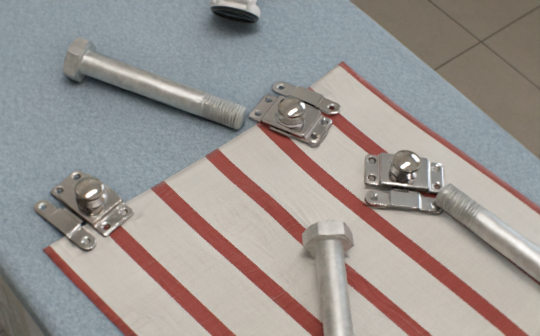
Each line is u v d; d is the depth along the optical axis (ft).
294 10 2.701
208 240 2.199
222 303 2.099
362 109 2.478
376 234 2.240
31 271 2.118
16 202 2.231
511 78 6.683
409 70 2.584
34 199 2.240
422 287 2.157
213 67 2.542
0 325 5.228
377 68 2.580
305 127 2.390
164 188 2.280
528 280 2.186
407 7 7.066
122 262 2.145
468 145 2.432
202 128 2.409
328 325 2.012
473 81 6.637
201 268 2.151
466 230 2.263
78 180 2.257
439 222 2.273
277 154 2.367
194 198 2.268
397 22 6.956
